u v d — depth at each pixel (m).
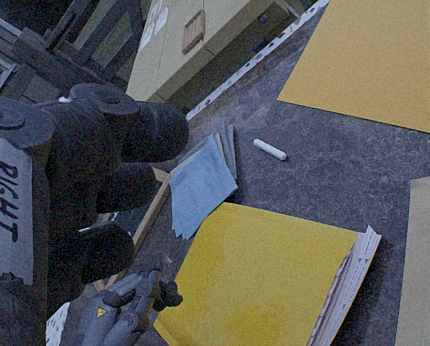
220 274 0.438
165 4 1.279
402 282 0.268
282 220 0.411
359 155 0.383
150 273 0.343
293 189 0.446
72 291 0.093
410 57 0.380
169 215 0.668
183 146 0.086
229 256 0.444
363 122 0.402
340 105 0.447
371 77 0.422
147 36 1.240
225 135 0.622
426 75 0.349
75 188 0.085
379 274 0.290
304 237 0.372
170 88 0.850
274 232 0.408
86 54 2.428
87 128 0.066
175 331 0.448
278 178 0.481
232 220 0.485
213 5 0.839
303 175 0.444
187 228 0.587
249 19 0.704
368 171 0.362
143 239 0.693
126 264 0.101
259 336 0.340
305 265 0.348
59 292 0.085
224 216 0.508
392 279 0.277
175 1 1.177
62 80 2.527
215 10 0.809
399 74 0.384
